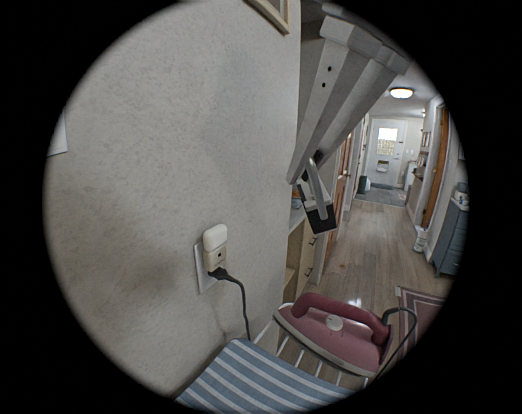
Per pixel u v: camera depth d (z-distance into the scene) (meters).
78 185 0.171
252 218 0.491
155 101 0.225
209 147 0.320
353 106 0.119
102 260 0.204
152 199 0.250
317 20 1.175
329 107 0.107
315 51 1.262
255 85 0.395
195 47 0.252
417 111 4.015
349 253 2.299
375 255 2.241
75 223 0.174
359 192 4.931
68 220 0.167
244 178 0.426
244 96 0.371
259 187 0.492
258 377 0.350
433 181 2.745
